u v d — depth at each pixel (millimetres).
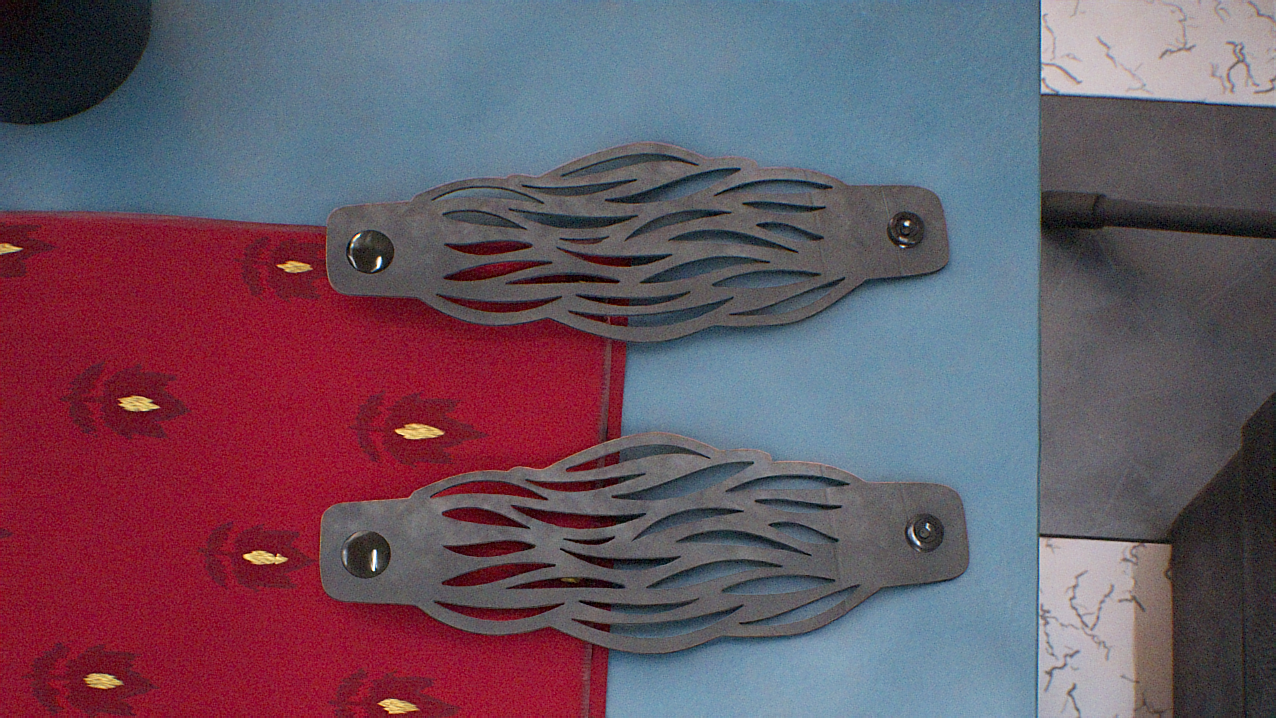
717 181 644
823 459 620
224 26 660
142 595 602
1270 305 1088
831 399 625
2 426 616
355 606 609
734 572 612
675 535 607
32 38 605
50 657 594
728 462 615
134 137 651
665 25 658
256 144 650
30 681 593
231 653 605
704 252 631
